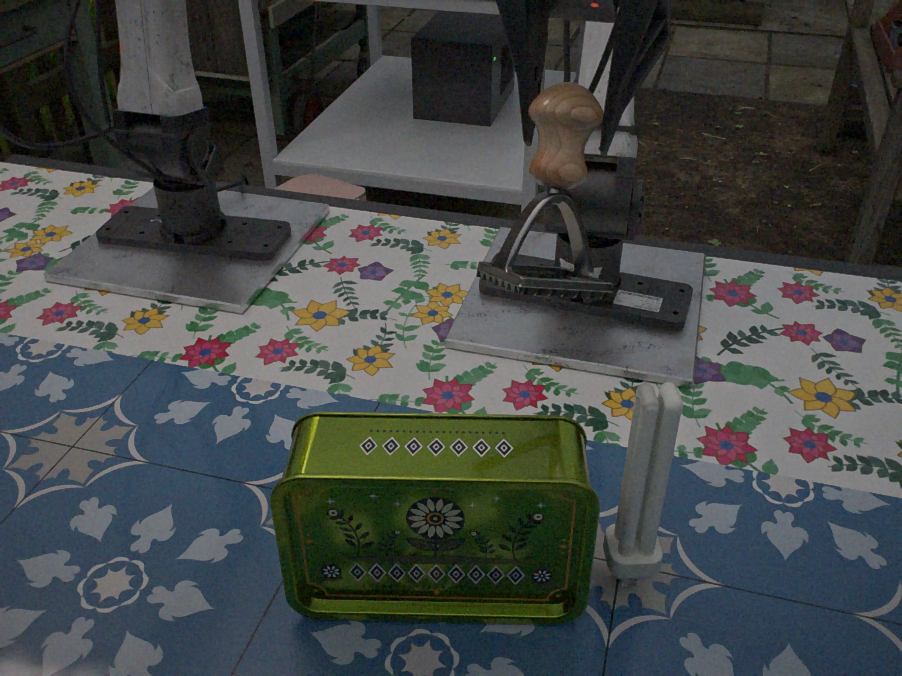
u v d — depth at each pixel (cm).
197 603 56.8
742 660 53.3
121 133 83.5
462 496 50.5
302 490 50.6
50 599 57.2
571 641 54.4
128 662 53.4
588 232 78.9
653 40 48.1
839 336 80.8
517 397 73.8
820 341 80.1
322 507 51.3
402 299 86.1
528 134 50.6
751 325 82.3
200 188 88.8
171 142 82.4
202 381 75.6
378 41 326.1
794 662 53.2
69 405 73.0
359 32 358.9
